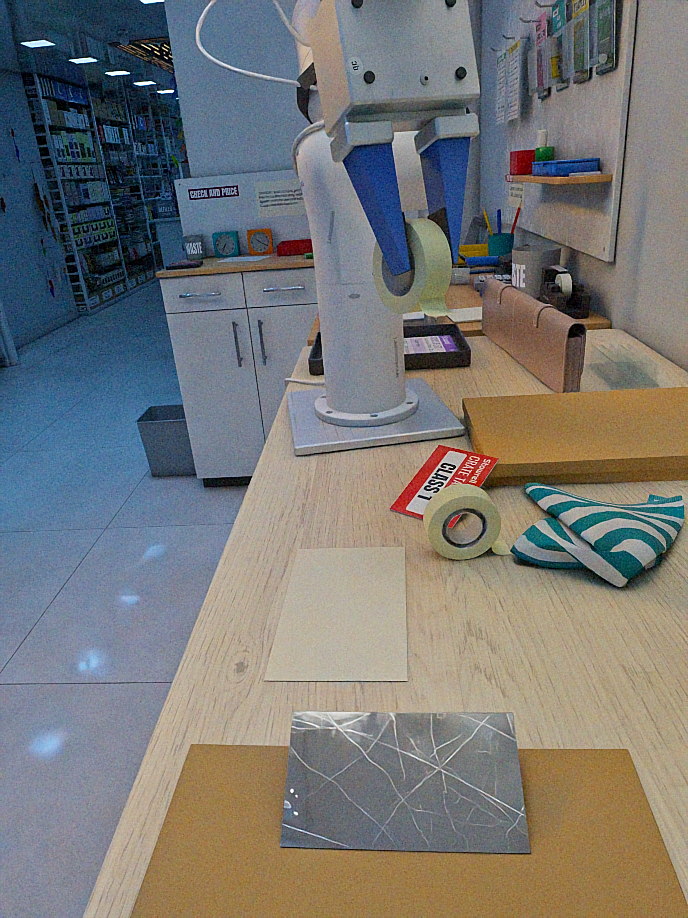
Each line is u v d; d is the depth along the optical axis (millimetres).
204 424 2434
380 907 247
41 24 4017
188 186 2410
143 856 276
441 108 346
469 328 1114
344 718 307
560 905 242
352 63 314
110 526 2375
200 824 285
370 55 316
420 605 423
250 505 570
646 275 940
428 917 242
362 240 624
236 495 2534
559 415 645
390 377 693
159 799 302
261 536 520
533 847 264
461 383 841
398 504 543
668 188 852
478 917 240
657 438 577
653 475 553
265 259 2285
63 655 1726
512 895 247
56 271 5987
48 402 3863
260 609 432
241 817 287
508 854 262
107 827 1243
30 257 5594
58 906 1105
